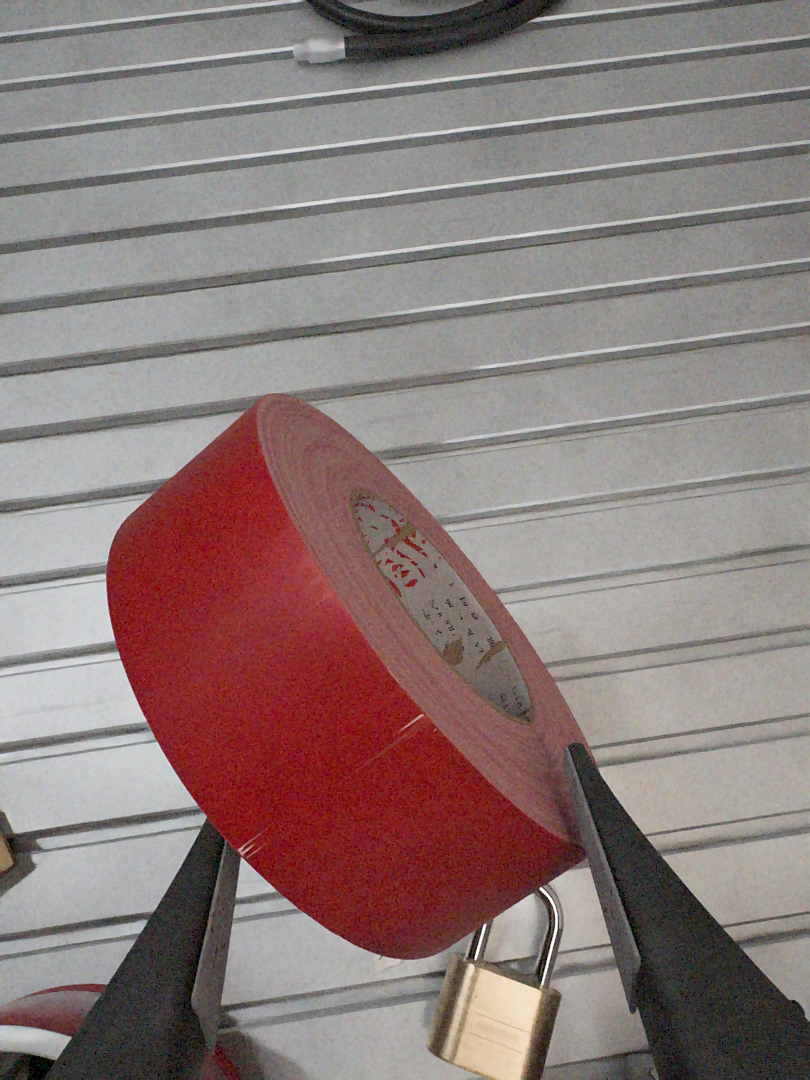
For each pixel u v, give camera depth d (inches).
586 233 20.10
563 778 8.17
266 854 6.49
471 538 17.31
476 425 18.17
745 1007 5.09
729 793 15.59
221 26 22.13
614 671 16.84
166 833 15.47
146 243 19.85
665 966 5.41
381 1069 14.17
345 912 6.73
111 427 18.77
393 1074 14.15
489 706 7.66
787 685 16.25
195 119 21.49
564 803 7.61
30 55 21.86
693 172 20.38
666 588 16.92
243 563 6.57
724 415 18.72
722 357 18.67
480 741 6.76
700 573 17.50
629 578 17.48
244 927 14.92
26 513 18.10
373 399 18.41
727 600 16.82
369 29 21.67
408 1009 14.47
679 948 5.51
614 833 6.49
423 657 6.98
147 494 18.22
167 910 6.16
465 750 6.31
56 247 20.33
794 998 14.46
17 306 19.58
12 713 16.22
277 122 21.03
